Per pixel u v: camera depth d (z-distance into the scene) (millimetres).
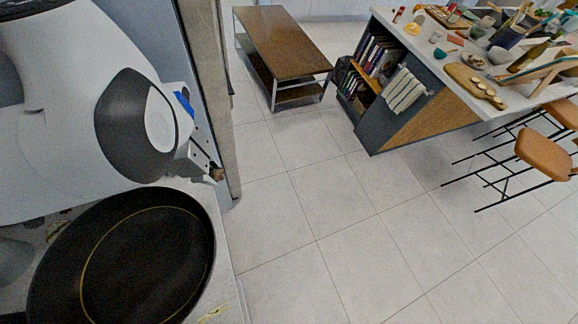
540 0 4084
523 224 1812
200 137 366
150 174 173
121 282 444
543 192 2060
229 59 2312
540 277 1578
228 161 947
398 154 1995
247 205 1483
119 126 146
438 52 1175
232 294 470
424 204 1745
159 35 371
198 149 350
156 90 198
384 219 1609
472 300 1405
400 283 1383
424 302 1347
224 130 743
